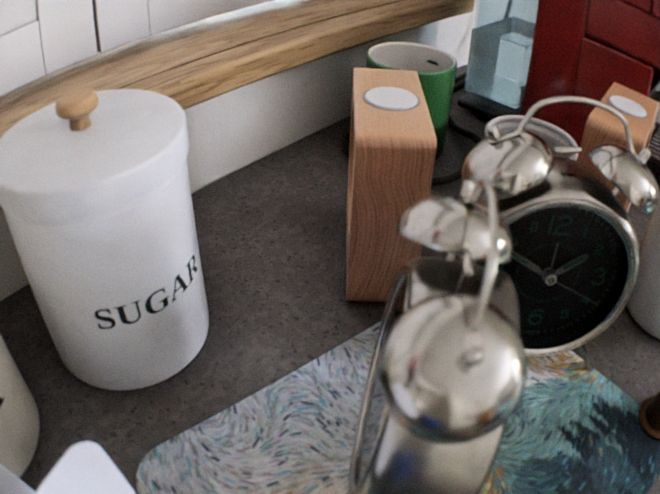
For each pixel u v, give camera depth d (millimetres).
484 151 278
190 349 334
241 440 297
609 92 384
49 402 309
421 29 636
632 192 260
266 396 321
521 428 303
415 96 344
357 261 358
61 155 246
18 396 268
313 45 472
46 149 251
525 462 285
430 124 318
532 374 334
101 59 432
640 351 348
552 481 274
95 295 270
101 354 297
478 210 223
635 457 279
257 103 498
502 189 268
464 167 287
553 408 313
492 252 170
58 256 253
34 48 376
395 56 527
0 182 234
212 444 294
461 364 168
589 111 505
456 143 562
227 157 501
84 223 243
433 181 492
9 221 255
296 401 319
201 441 295
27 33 363
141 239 266
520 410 313
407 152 308
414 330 177
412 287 221
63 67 406
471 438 172
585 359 329
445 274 223
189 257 308
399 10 544
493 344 173
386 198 327
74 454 200
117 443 292
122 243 259
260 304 382
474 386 167
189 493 270
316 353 350
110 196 240
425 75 461
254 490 274
